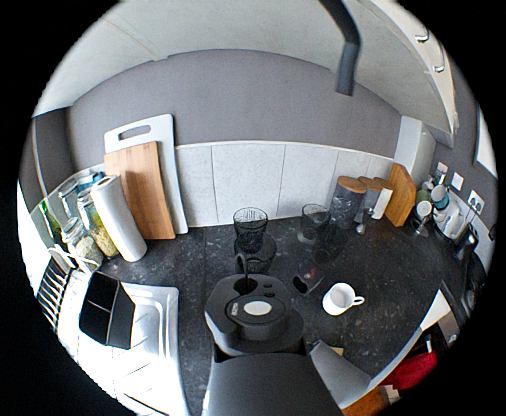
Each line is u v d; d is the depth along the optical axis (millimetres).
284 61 277
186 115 308
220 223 494
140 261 320
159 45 132
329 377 62
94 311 89
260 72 288
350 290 254
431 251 321
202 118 324
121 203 258
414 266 293
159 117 281
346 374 59
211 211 464
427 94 112
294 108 359
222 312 77
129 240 289
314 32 126
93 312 85
